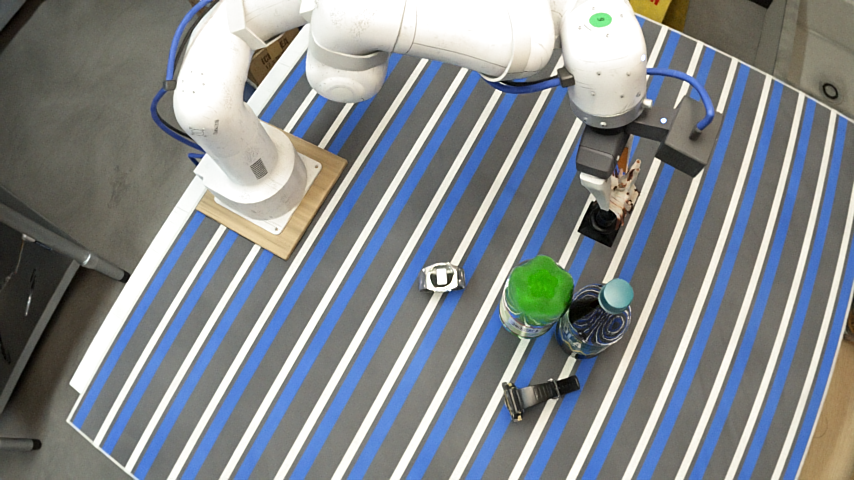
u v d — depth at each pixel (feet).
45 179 6.084
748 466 2.212
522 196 2.707
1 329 4.618
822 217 2.567
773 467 2.197
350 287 2.612
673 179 2.688
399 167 2.800
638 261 2.563
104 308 5.486
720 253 2.547
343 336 2.537
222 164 2.273
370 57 1.560
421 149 2.826
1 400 4.423
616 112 1.661
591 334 1.937
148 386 2.508
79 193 5.974
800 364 2.339
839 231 2.535
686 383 2.361
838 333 2.367
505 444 2.336
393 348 2.506
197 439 2.414
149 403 2.480
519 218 2.671
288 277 2.647
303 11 1.755
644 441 2.294
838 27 5.661
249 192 2.496
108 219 5.830
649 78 2.890
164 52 6.561
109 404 2.487
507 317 2.023
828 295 2.433
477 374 2.444
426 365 2.471
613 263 2.568
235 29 1.985
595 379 2.400
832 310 2.407
